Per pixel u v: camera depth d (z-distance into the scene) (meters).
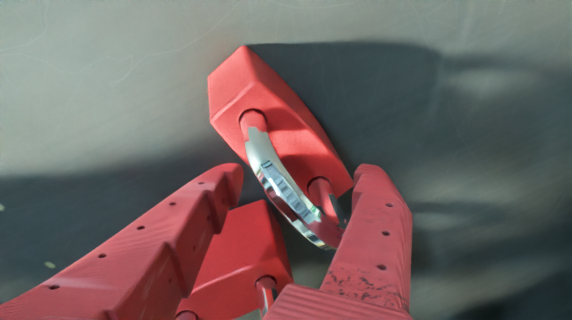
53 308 0.071
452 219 0.192
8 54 0.128
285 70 0.145
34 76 0.133
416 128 0.165
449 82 0.158
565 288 0.231
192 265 0.098
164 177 0.157
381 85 0.154
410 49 0.149
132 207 0.161
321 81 0.149
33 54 0.129
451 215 0.191
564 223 0.205
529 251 0.211
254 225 0.156
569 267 0.222
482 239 0.202
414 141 0.168
